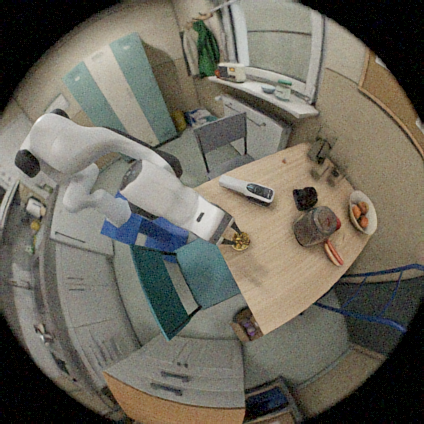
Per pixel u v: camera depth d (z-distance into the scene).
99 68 0.509
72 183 0.367
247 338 0.696
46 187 0.607
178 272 1.151
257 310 0.357
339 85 0.212
